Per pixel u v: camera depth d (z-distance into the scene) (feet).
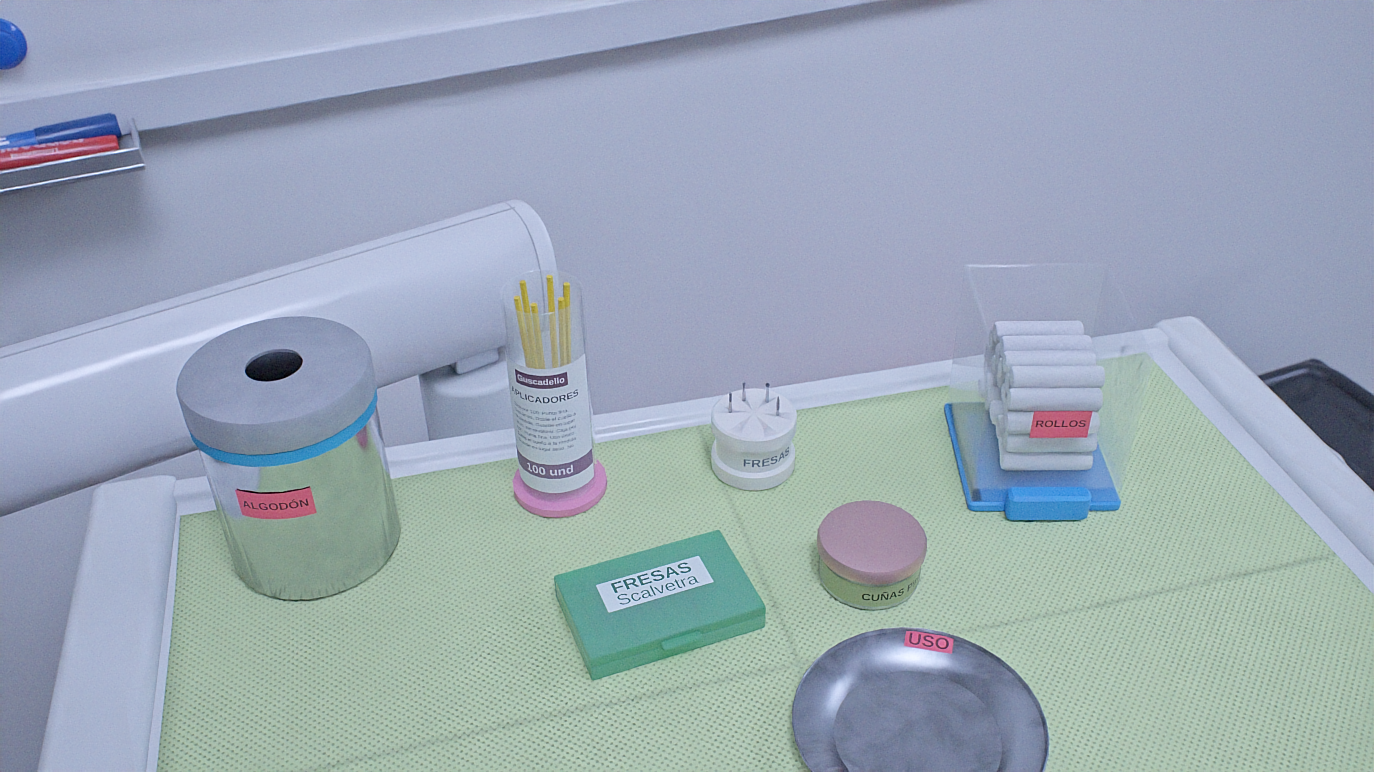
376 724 1.574
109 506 1.872
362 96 2.898
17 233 2.758
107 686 1.604
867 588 1.688
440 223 2.207
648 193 3.342
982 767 1.510
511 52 2.913
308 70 2.752
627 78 3.139
